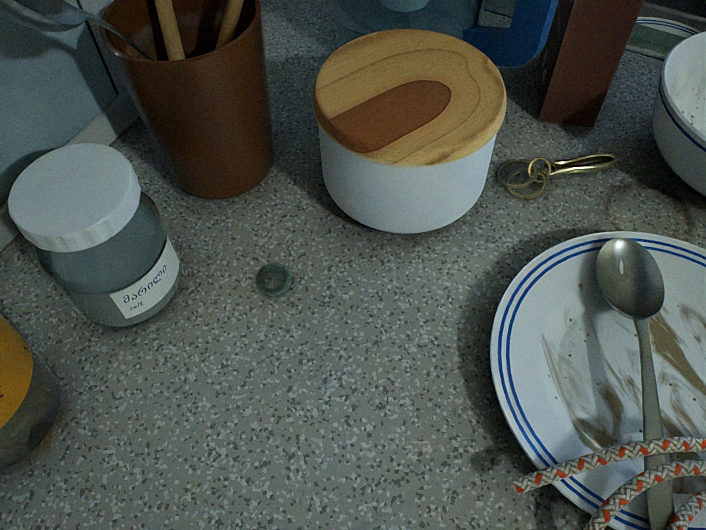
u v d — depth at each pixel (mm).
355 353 371
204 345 377
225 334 381
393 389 357
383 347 373
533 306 370
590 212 430
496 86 369
